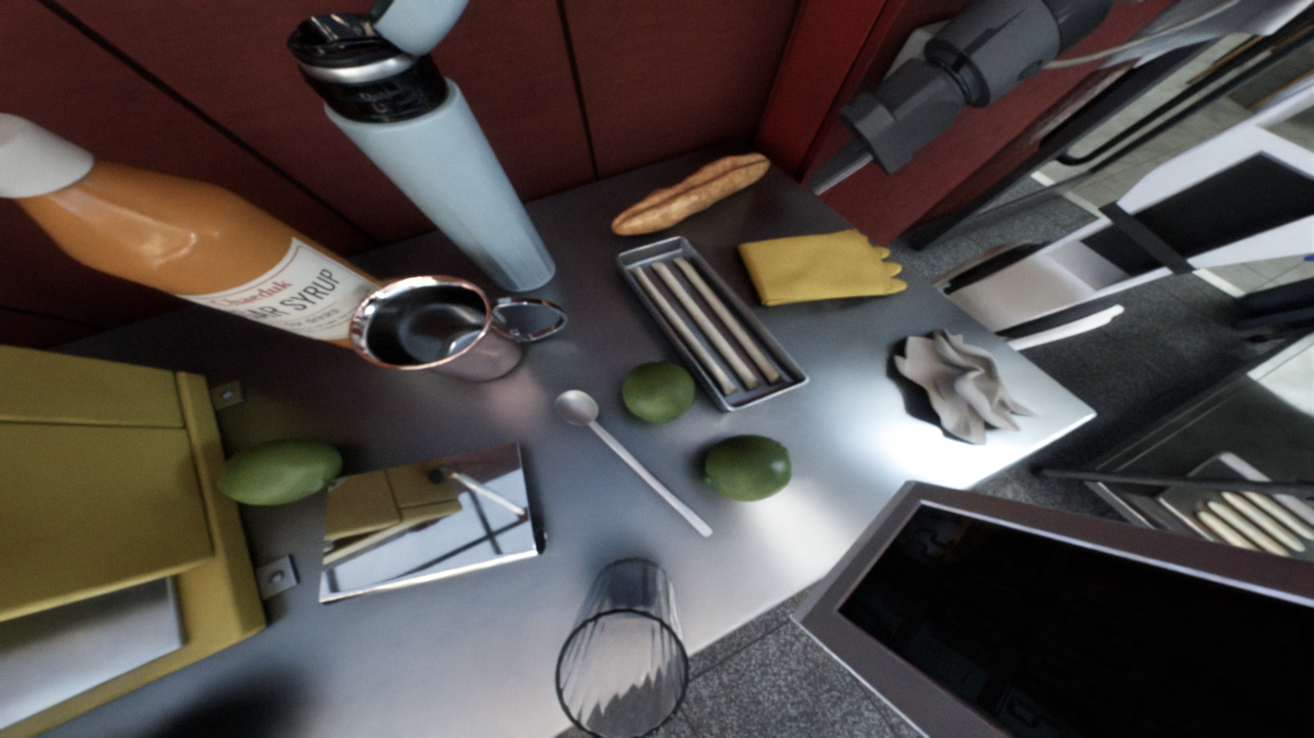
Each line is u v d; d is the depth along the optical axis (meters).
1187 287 1.271
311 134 0.281
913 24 0.307
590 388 0.321
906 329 0.349
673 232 0.399
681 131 0.439
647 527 0.274
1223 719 0.079
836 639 0.137
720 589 0.257
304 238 0.236
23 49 0.192
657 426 0.307
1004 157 1.052
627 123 0.396
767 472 0.235
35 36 0.190
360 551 0.242
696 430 0.305
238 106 0.249
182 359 0.329
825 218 0.409
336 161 0.307
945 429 0.307
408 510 0.254
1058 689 0.096
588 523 0.275
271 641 0.243
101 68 0.208
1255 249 0.303
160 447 0.256
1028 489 0.981
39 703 0.209
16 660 0.217
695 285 0.357
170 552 0.225
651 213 0.362
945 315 0.356
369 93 0.163
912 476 0.291
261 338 0.339
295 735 0.223
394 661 0.239
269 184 0.301
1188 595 0.099
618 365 0.330
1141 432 0.937
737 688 0.799
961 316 0.355
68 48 0.197
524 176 0.402
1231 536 0.794
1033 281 0.453
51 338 0.343
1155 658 0.092
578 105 0.353
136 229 0.169
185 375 0.305
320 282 0.242
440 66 0.276
